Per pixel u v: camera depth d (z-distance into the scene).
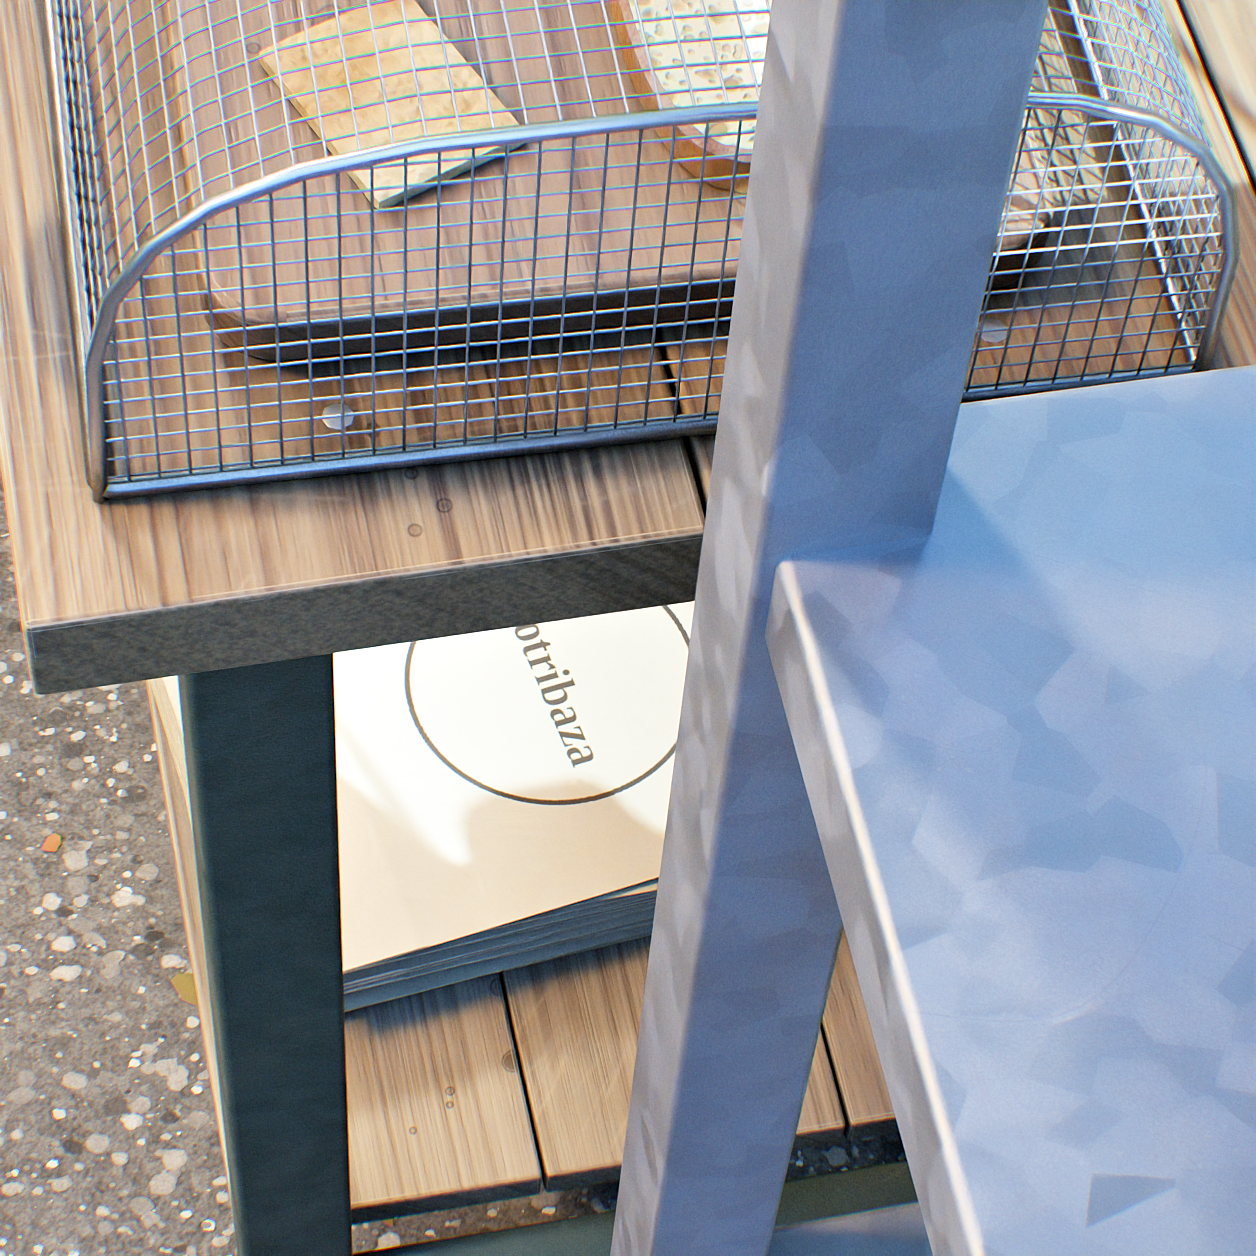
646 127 0.761
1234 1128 0.590
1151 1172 0.585
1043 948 0.607
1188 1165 0.586
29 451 0.850
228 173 0.763
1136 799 0.626
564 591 0.857
